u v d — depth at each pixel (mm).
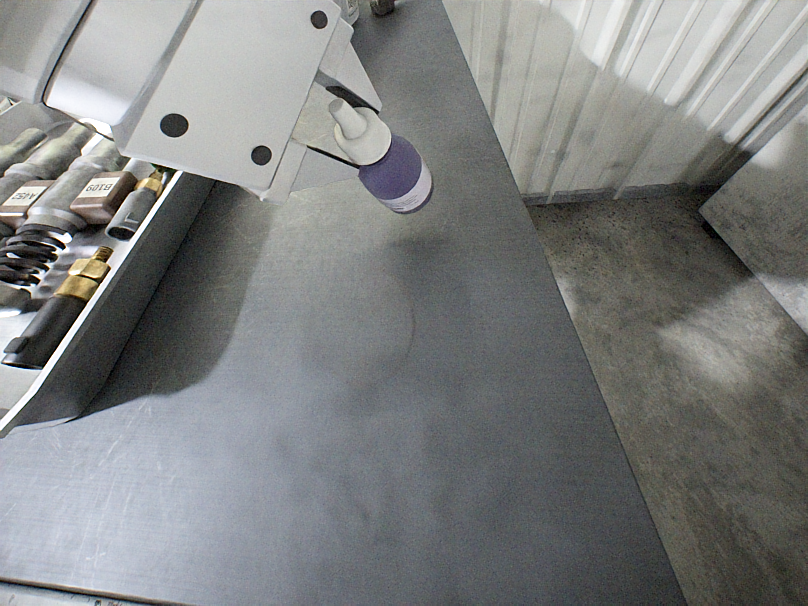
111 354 187
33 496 154
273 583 122
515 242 202
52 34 59
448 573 116
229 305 206
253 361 179
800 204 771
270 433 155
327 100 361
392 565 120
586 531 117
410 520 127
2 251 225
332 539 127
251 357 181
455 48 394
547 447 135
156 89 72
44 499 152
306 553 126
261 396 166
